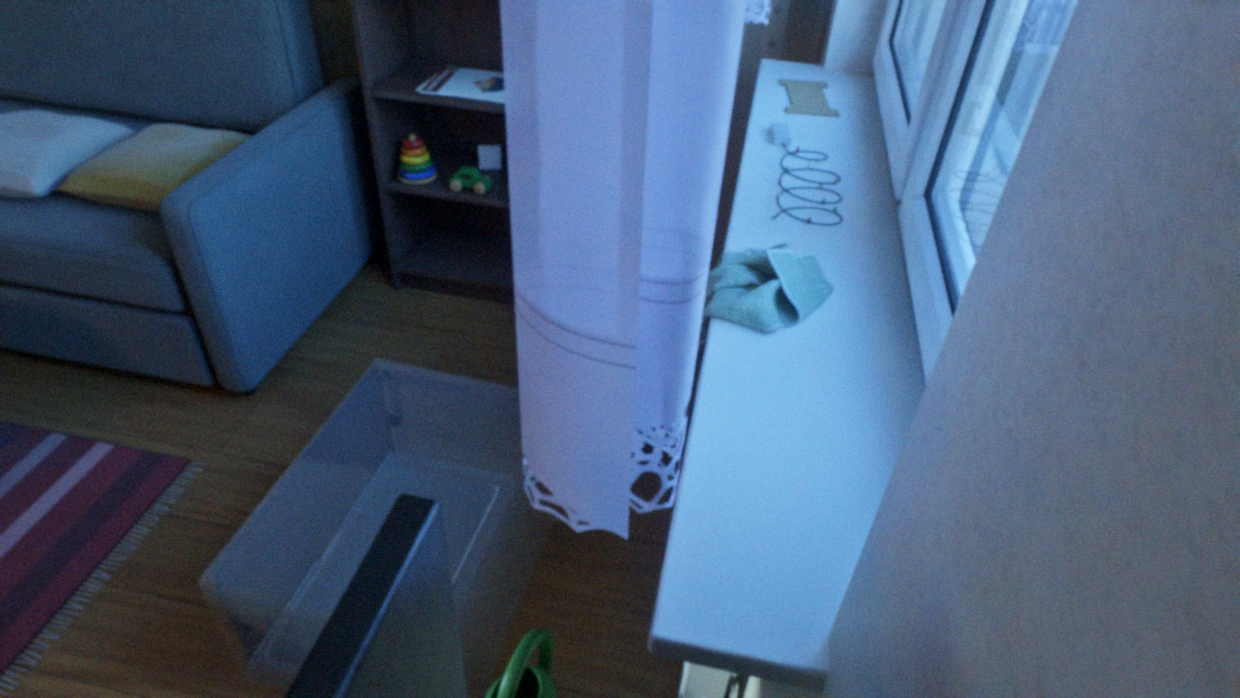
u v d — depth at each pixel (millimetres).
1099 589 246
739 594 689
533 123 377
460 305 2457
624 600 1645
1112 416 255
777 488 790
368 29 2046
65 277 1887
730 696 1424
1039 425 310
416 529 381
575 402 471
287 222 2059
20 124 2086
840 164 1418
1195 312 220
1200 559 200
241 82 2202
